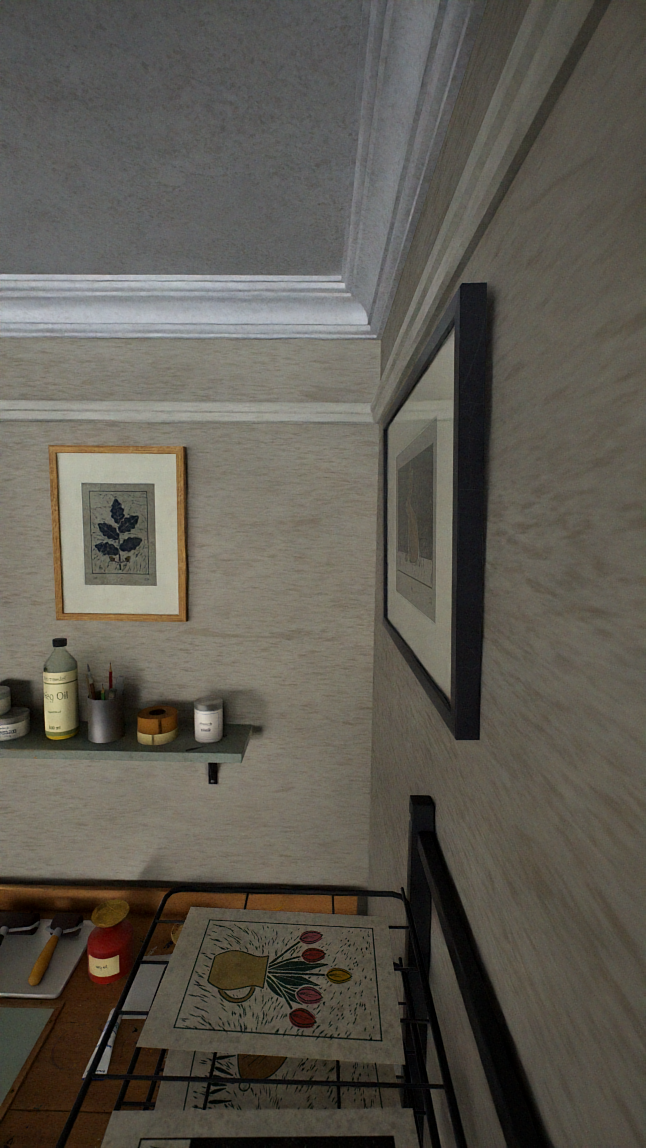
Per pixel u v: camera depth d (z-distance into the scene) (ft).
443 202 1.885
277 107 2.142
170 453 3.918
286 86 2.039
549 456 0.973
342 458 3.990
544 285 1.006
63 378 3.973
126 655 4.163
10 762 4.263
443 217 1.881
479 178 1.270
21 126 2.261
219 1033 1.345
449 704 1.483
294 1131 1.129
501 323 1.248
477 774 1.386
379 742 3.636
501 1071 1.044
